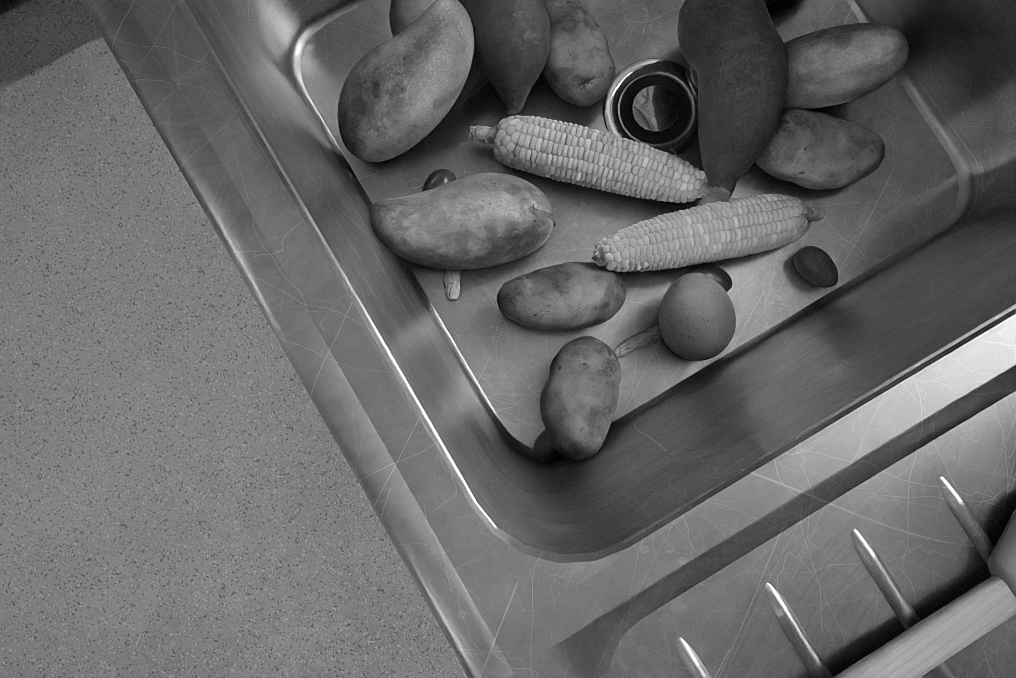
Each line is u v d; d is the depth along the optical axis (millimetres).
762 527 295
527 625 290
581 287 525
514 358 573
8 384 1195
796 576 298
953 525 301
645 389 571
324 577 1168
